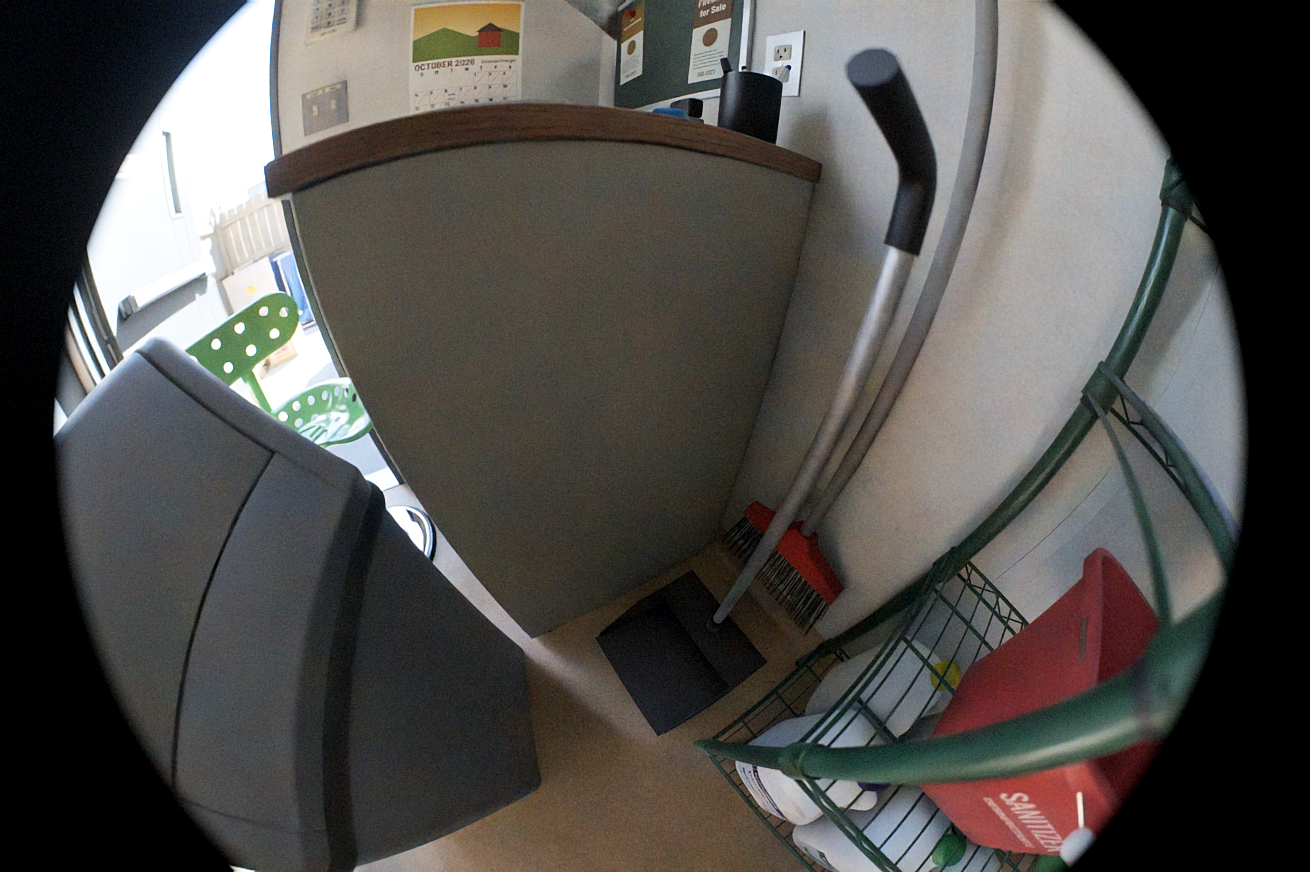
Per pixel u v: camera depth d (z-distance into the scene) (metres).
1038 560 0.226
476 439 0.319
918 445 0.365
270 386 1.495
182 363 0.096
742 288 0.393
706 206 0.293
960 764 0.058
